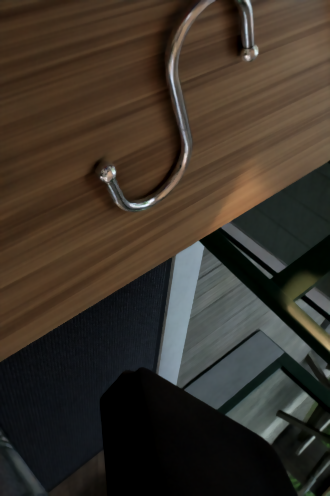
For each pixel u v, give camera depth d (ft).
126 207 0.671
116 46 0.526
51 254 0.653
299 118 0.895
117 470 0.200
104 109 0.567
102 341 6.355
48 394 6.234
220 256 2.772
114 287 0.808
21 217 0.578
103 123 0.578
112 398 0.236
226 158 0.807
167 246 0.846
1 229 0.568
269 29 0.685
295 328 2.564
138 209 0.693
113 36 0.516
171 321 7.446
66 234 0.650
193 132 0.706
